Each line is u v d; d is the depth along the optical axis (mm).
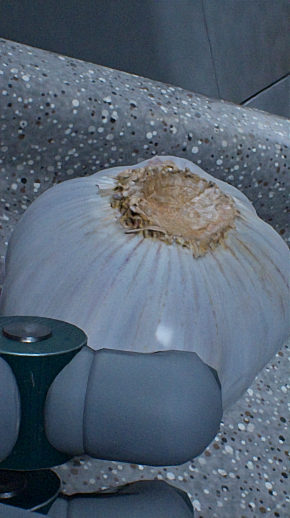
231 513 240
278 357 290
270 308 188
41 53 294
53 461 125
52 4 812
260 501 247
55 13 814
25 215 194
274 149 314
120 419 120
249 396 273
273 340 192
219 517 238
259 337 183
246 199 203
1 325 129
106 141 293
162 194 190
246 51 862
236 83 846
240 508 243
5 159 291
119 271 172
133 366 122
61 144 291
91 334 170
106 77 300
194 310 170
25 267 182
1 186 292
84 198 187
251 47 870
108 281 172
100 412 120
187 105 308
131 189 184
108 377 121
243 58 857
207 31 809
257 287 186
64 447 123
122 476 235
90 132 290
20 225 194
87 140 292
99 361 123
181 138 300
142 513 122
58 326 130
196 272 175
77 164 297
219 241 183
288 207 325
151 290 170
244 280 183
